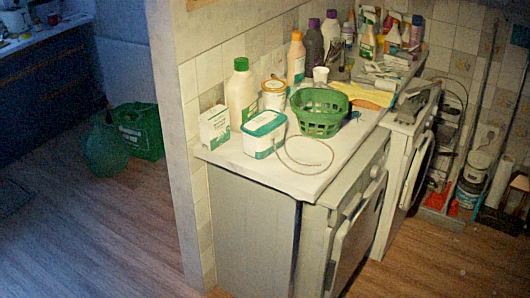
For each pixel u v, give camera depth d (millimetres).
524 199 2249
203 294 2175
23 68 3081
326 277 1668
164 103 1607
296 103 1696
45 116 3401
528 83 2078
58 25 3253
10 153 3279
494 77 2206
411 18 2227
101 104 3902
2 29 3075
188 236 1973
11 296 2210
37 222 2717
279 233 1673
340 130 1709
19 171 3216
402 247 2322
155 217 2699
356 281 2165
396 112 1899
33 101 3251
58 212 2790
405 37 2299
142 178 3040
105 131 2930
